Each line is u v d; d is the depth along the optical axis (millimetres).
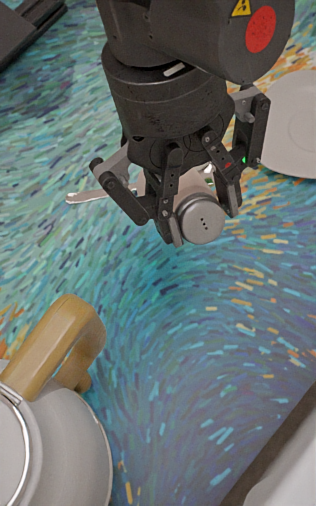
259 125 508
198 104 435
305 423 1413
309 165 741
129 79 423
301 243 722
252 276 710
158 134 448
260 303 701
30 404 464
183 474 646
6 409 448
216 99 445
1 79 793
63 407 499
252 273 711
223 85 450
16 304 703
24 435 441
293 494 84
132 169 753
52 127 771
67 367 583
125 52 415
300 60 797
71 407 512
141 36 399
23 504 433
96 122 773
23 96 785
